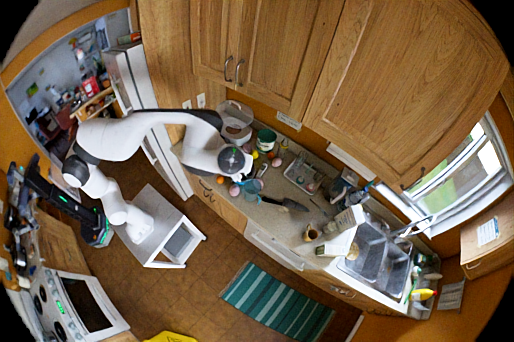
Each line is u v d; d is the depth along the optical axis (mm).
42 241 424
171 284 1243
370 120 438
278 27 402
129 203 609
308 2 281
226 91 1226
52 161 959
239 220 1234
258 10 383
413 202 808
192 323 1036
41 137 1305
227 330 1052
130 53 454
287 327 1116
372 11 197
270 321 1154
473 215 314
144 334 793
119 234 710
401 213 841
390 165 480
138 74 571
